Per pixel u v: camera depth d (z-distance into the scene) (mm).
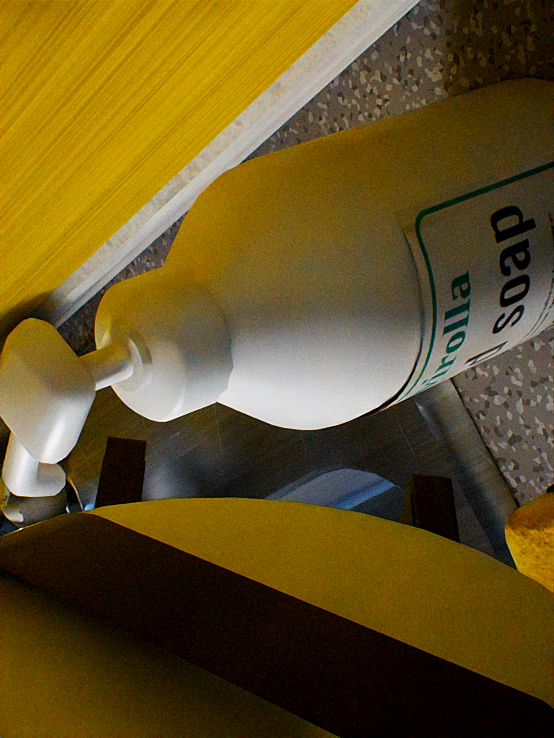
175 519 131
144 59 443
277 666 102
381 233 393
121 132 499
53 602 123
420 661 101
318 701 98
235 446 639
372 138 419
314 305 386
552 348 504
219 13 438
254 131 554
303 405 402
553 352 504
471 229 410
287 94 532
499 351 446
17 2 361
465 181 416
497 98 452
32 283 635
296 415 407
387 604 123
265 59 501
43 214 545
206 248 392
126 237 621
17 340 360
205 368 378
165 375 378
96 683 114
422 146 419
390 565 128
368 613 122
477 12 484
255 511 133
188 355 374
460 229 407
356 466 588
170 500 136
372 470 583
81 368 358
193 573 118
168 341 374
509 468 535
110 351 378
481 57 489
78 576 119
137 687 113
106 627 119
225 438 642
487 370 528
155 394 384
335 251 386
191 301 379
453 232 406
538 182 430
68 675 115
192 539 128
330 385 397
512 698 96
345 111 538
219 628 108
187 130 534
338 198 392
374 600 123
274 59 506
